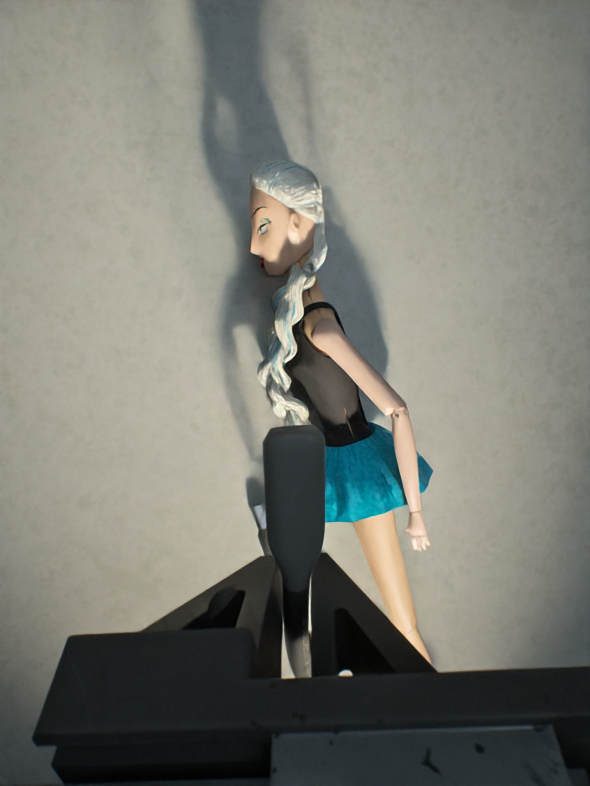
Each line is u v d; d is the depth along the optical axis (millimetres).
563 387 317
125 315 290
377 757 82
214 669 92
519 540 317
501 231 309
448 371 309
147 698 89
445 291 307
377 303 304
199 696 88
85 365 289
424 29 301
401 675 88
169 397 294
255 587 126
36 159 282
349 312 302
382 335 304
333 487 242
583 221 314
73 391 288
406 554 310
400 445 221
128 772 93
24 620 290
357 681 88
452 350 309
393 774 80
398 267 304
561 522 319
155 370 292
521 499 316
